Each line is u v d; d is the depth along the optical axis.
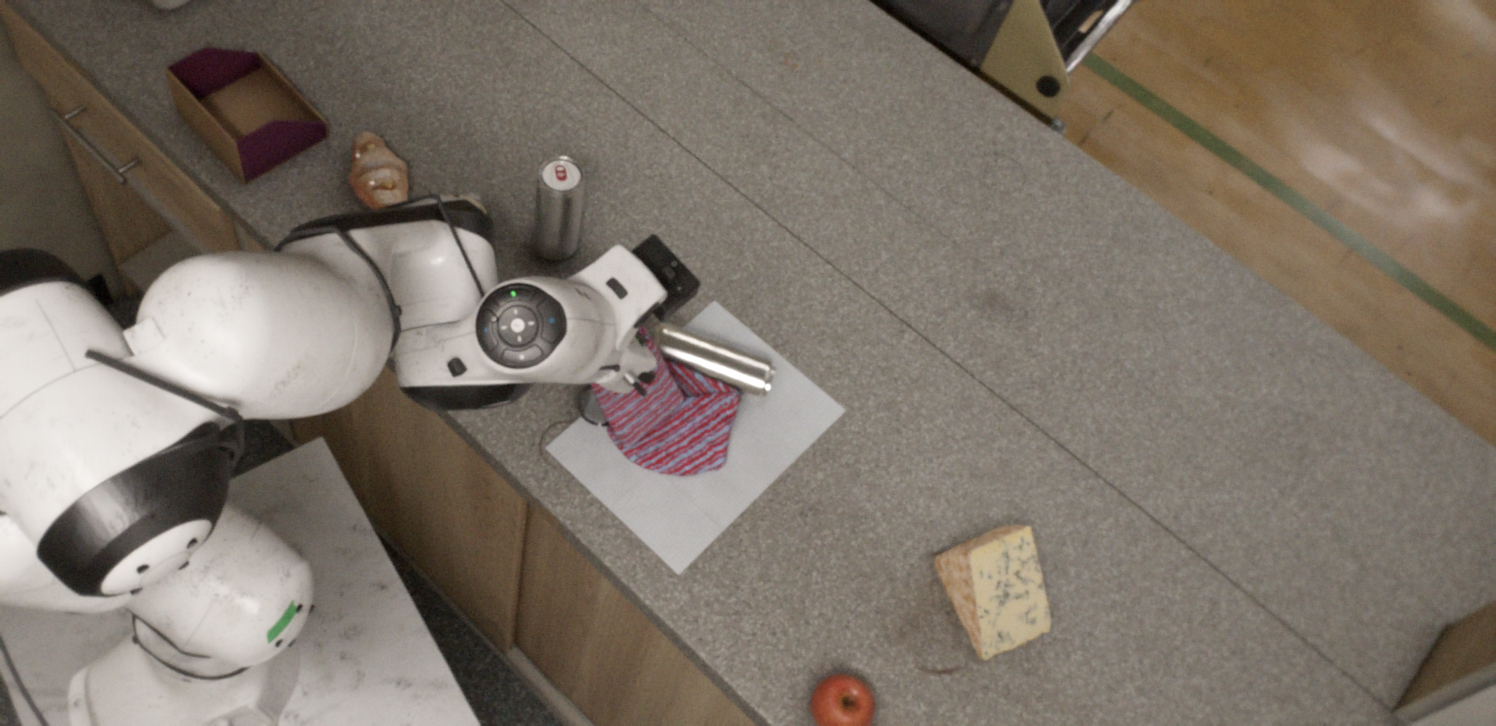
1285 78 3.195
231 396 0.795
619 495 1.507
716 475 1.530
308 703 1.359
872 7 1.942
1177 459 1.588
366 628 1.403
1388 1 3.367
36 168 2.246
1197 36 3.246
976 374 1.629
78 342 0.759
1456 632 1.459
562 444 1.535
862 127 1.822
